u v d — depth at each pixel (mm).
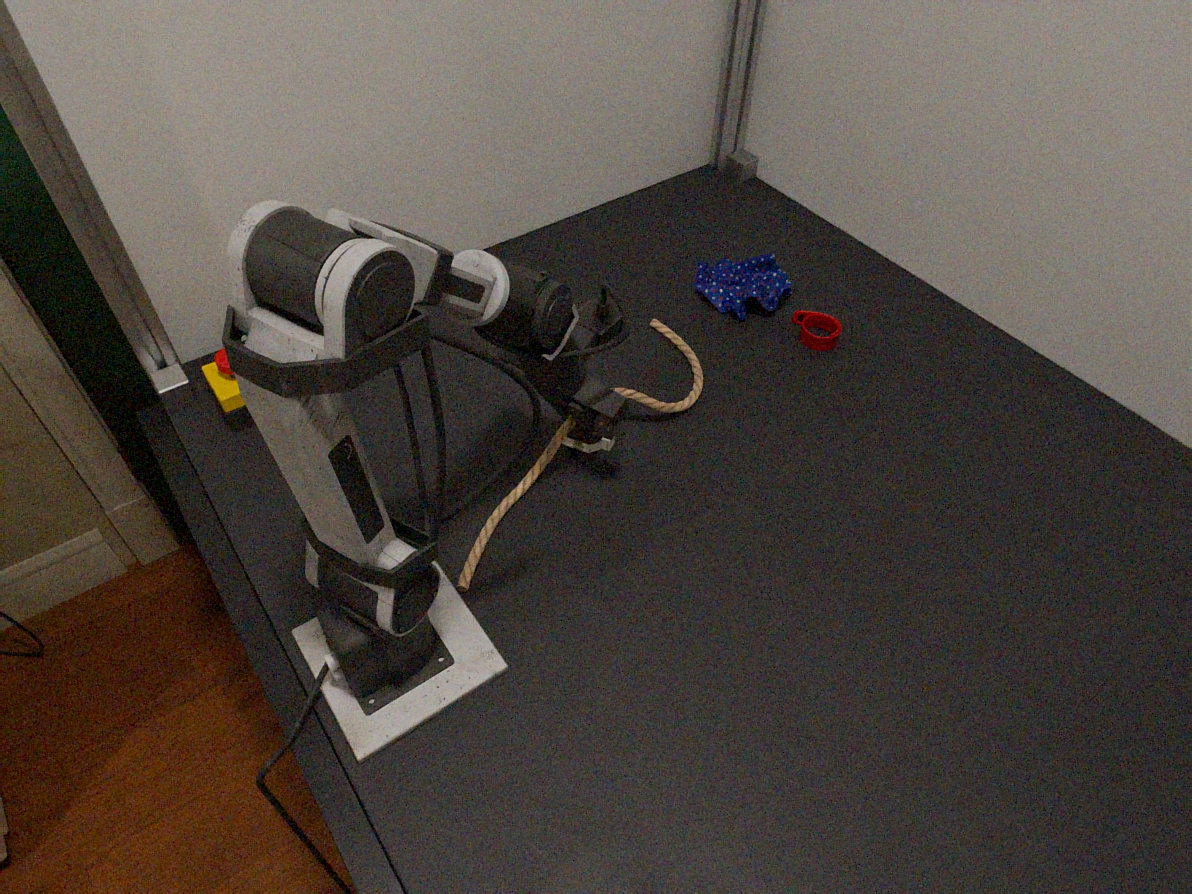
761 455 937
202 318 1007
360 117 967
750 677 752
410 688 725
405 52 951
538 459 929
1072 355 1027
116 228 881
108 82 793
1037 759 703
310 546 642
